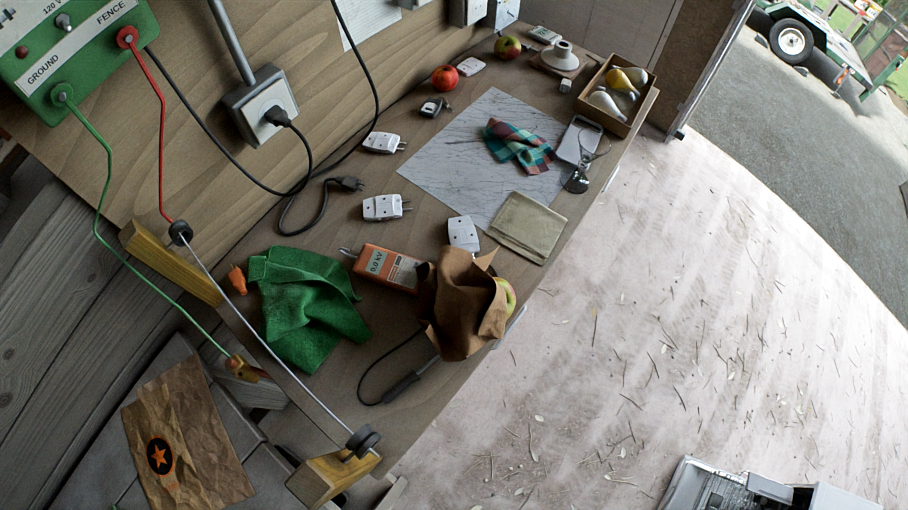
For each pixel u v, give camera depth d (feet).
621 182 6.006
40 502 1.303
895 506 2.566
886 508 2.612
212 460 1.708
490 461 4.130
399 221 2.278
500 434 4.286
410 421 1.755
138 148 1.268
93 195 1.157
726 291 5.026
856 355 4.164
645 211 5.735
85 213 1.196
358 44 2.063
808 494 2.292
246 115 1.553
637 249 5.415
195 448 1.732
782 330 4.620
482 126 2.629
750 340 4.608
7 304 0.917
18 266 0.931
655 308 4.966
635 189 5.941
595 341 4.792
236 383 2.669
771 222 5.634
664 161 6.255
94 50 0.715
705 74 4.790
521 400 4.478
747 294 4.976
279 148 2.089
